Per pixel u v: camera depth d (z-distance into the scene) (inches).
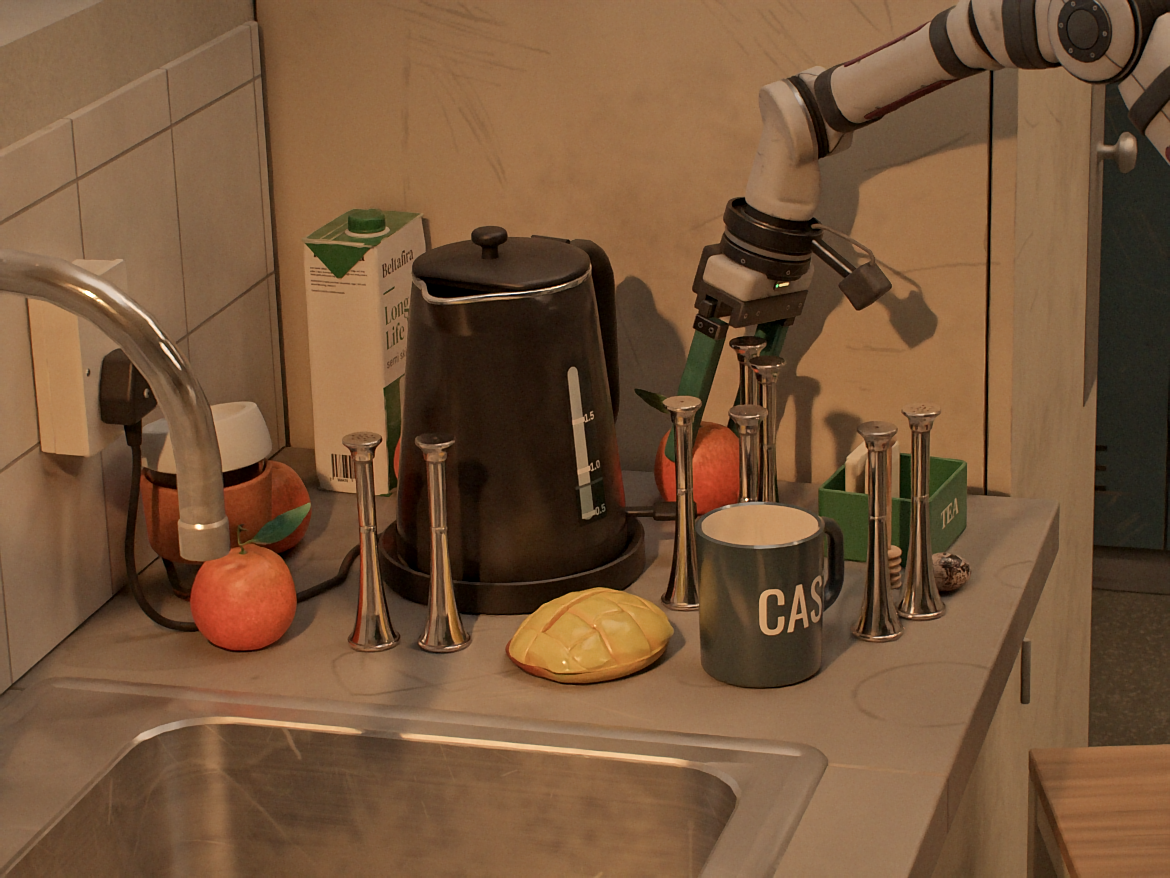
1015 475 87.81
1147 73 72.25
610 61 86.24
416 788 72.59
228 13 87.07
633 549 81.06
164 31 82.94
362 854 73.46
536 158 87.80
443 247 80.66
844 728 72.16
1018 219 85.02
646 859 71.40
